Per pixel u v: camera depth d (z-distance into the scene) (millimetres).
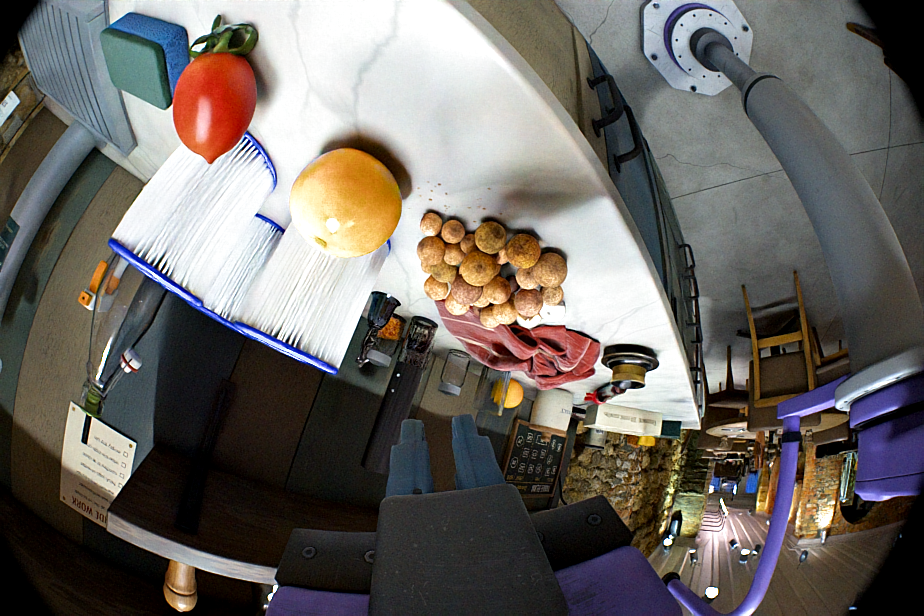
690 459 4225
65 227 194
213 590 255
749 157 622
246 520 257
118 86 92
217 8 79
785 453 200
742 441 1869
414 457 112
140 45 66
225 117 111
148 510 147
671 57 478
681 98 610
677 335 290
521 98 121
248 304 202
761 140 539
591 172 147
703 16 305
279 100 150
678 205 983
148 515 140
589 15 516
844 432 629
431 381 662
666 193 811
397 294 409
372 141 173
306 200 151
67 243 199
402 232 264
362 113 153
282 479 419
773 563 118
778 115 186
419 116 147
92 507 152
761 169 623
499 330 368
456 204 209
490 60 107
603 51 603
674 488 3651
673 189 931
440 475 638
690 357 658
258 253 318
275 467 416
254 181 206
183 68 111
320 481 462
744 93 253
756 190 704
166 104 120
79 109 111
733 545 2383
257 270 300
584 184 155
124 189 280
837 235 119
